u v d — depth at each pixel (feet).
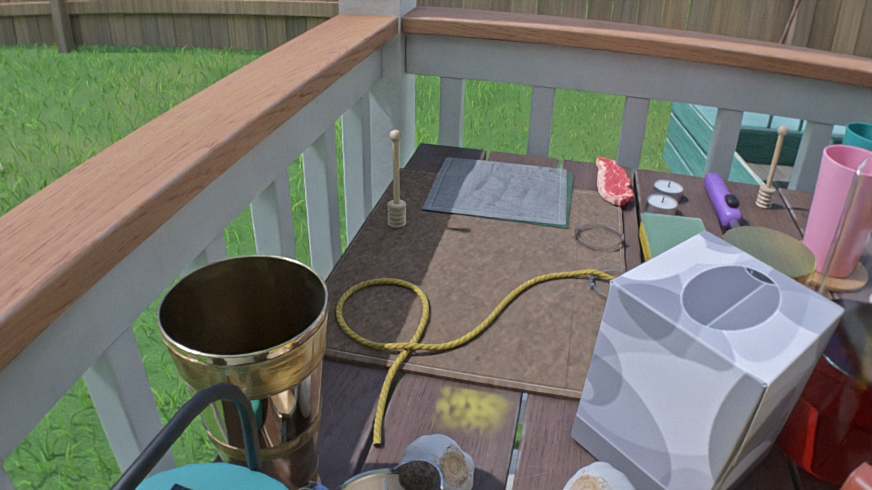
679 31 2.760
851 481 1.011
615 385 1.294
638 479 1.311
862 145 2.184
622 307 1.218
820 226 2.016
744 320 1.134
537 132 3.020
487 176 2.679
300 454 1.164
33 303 0.948
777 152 2.429
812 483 1.329
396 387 1.625
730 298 1.191
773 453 1.416
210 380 0.978
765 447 1.324
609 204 2.501
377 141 3.136
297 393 1.060
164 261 1.446
